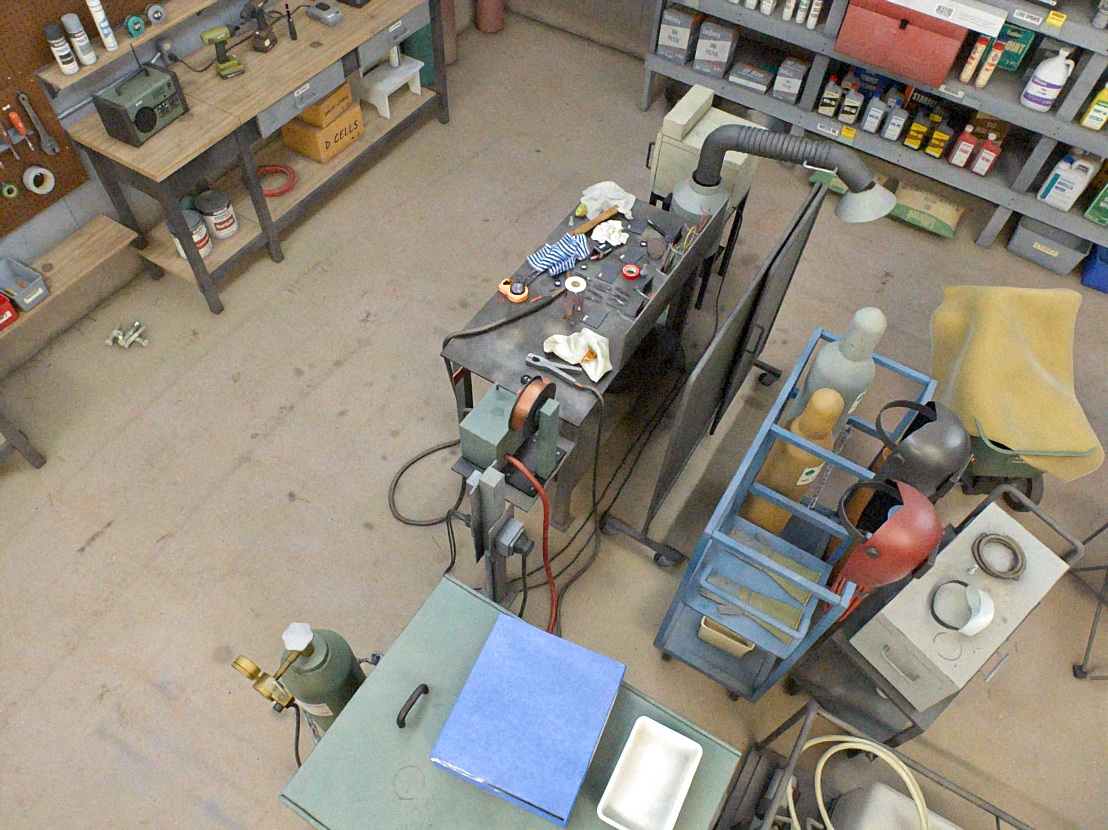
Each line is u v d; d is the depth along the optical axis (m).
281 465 3.567
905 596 2.362
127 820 2.708
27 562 3.233
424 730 1.563
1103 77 4.183
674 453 2.899
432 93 4.903
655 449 3.721
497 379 2.832
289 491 3.493
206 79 3.705
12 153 3.265
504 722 1.513
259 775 2.819
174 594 3.192
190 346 3.934
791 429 2.561
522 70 5.491
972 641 2.290
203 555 3.296
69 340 3.917
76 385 3.761
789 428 2.572
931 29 3.856
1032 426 3.133
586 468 3.332
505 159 4.909
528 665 1.579
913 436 2.020
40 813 2.701
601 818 1.433
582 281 2.944
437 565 3.328
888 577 1.963
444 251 4.411
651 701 1.619
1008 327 3.131
